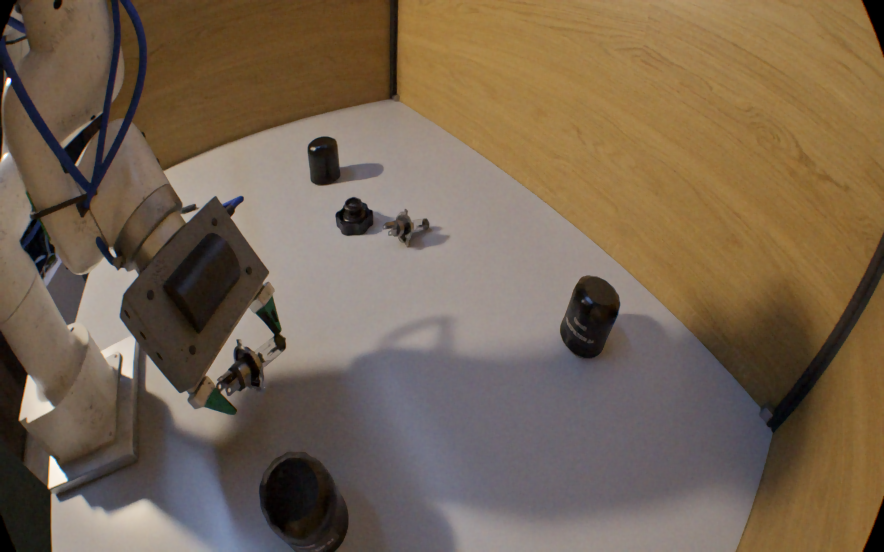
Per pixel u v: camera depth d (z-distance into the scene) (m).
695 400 0.361
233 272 0.259
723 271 0.376
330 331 0.418
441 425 0.344
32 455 0.630
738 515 0.244
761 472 0.273
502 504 0.289
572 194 0.602
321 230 0.560
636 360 0.409
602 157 0.521
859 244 0.171
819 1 0.134
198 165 0.740
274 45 0.780
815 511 0.121
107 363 0.285
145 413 0.297
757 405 0.344
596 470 0.309
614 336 0.437
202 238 0.252
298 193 0.640
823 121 0.188
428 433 0.337
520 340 0.427
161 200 0.214
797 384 0.275
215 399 0.243
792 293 0.278
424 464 0.314
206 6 0.606
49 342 0.184
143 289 0.194
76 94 0.126
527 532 0.269
